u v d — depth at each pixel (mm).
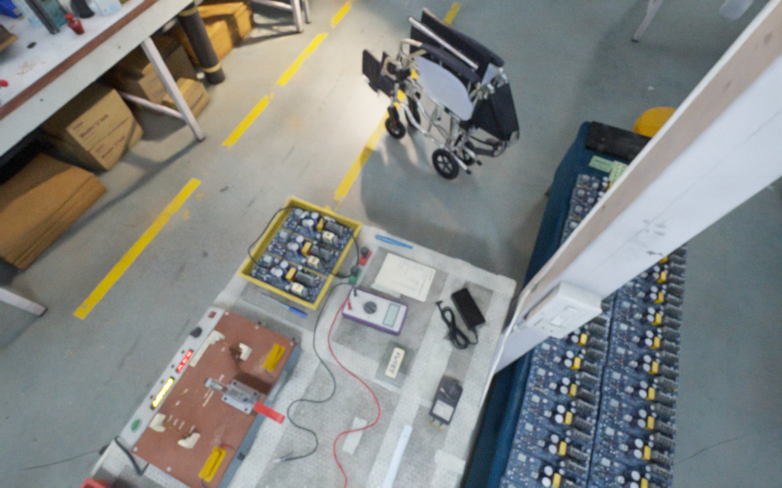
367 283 1060
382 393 919
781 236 2015
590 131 1678
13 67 1451
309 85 2603
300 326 1000
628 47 2812
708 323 1783
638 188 528
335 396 915
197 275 1902
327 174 2220
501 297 1040
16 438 1545
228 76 2649
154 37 2370
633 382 1156
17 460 1507
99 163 2176
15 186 2007
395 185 2181
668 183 479
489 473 1085
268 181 2195
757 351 1719
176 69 2433
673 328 1231
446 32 1698
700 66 2705
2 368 1681
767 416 1587
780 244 1991
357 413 897
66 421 1576
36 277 1897
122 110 2166
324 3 3095
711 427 1566
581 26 2941
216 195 2146
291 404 901
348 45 2822
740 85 377
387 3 3096
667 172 468
